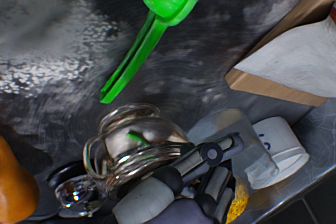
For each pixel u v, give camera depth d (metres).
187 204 0.219
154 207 0.212
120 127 0.408
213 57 0.422
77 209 0.499
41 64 0.334
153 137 0.393
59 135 0.432
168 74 0.417
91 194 0.487
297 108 0.616
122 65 0.361
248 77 0.444
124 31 0.342
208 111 0.513
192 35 0.380
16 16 0.282
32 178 0.422
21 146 0.421
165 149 0.394
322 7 0.386
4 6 0.270
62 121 0.413
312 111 0.640
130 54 0.348
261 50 0.406
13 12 0.278
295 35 0.396
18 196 0.395
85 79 0.374
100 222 0.657
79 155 0.483
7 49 0.304
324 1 0.379
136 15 0.332
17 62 0.320
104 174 0.385
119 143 0.393
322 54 0.398
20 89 0.349
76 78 0.367
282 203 0.660
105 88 0.390
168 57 0.394
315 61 0.417
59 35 0.315
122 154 0.388
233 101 0.517
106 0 0.306
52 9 0.292
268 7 0.386
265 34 0.422
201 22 0.369
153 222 0.208
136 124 0.404
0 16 0.275
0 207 0.390
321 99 0.577
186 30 0.371
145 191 0.217
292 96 0.528
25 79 0.340
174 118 0.495
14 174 0.387
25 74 0.336
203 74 0.441
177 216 0.212
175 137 0.405
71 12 0.302
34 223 0.606
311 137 0.636
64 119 0.412
